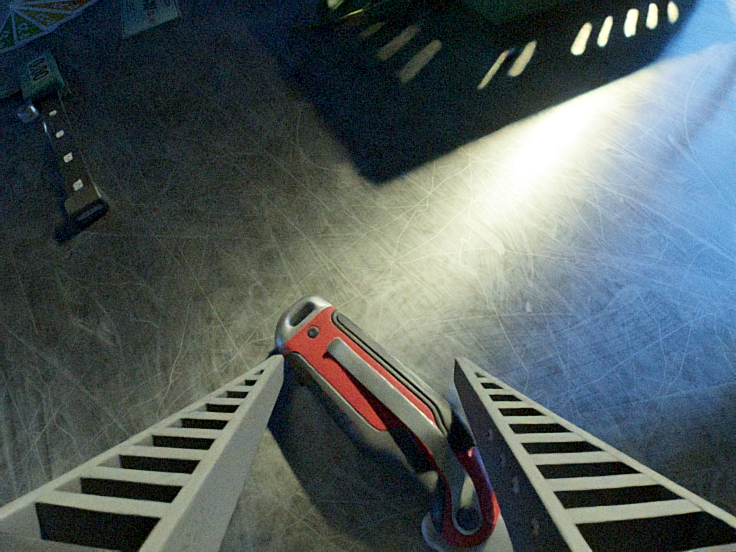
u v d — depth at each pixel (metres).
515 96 0.249
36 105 0.284
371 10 0.314
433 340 0.173
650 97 0.243
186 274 0.199
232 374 0.172
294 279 0.193
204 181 0.230
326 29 0.303
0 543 0.056
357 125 0.243
